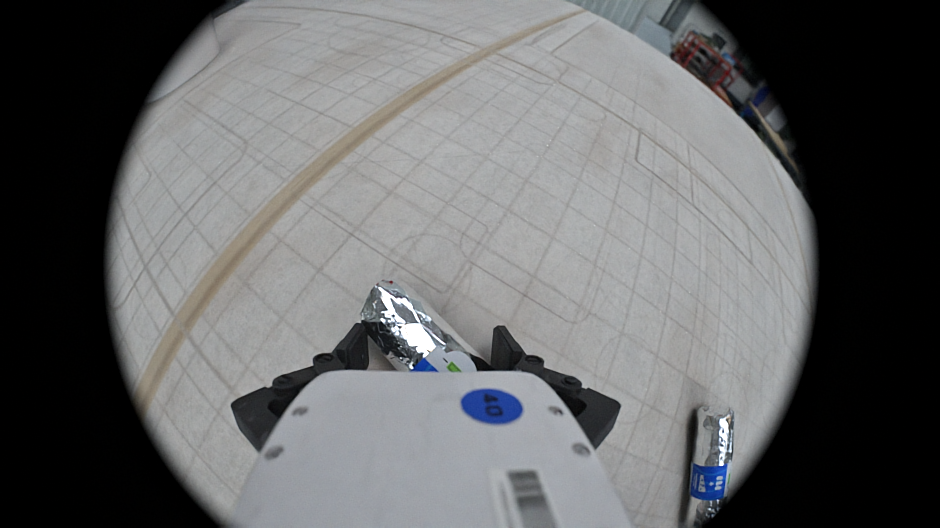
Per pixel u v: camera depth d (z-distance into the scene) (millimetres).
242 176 217
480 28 430
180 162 211
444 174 250
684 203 307
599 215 262
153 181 195
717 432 150
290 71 297
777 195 474
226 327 163
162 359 137
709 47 2352
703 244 283
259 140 237
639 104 408
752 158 513
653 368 204
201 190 203
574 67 416
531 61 391
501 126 294
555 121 318
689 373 207
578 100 357
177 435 118
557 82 371
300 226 206
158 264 166
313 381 84
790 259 353
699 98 580
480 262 219
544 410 76
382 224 219
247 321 169
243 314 170
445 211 233
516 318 205
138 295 149
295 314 179
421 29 393
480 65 353
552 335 203
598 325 213
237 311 170
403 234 218
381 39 359
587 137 317
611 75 442
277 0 472
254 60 308
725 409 160
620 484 159
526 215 246
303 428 59
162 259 168
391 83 302
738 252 298
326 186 226
